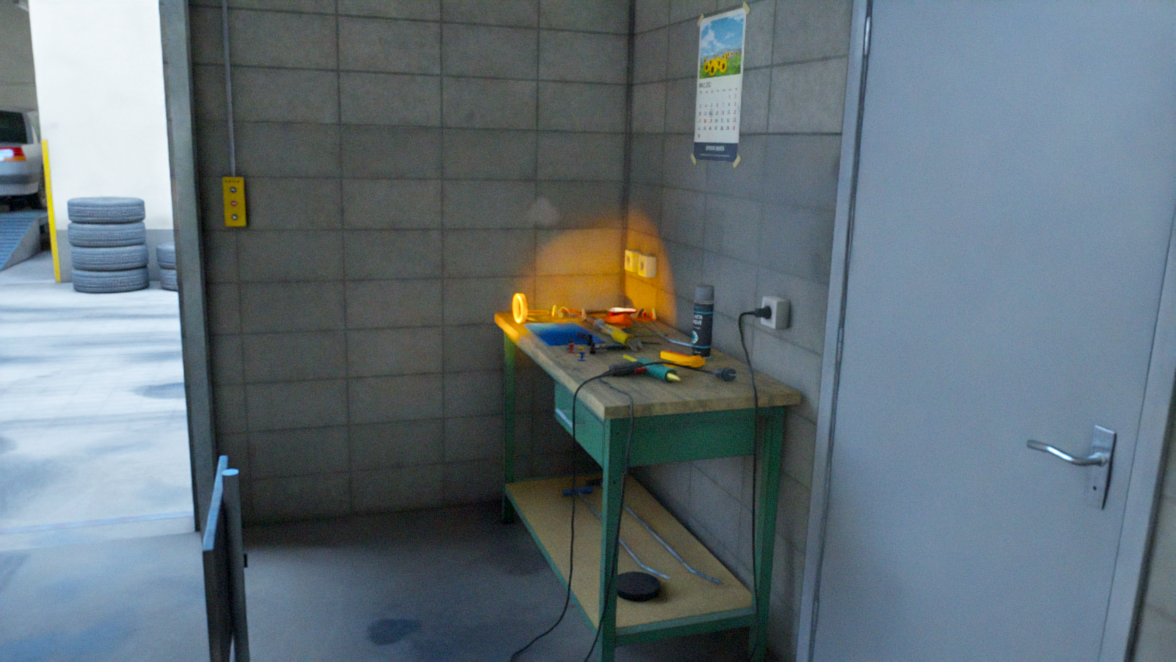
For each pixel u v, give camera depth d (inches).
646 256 137.97
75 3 336.48
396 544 135.50
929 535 80.93
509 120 139.87
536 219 144.68
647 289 142.50
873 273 87.19
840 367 93.16
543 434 153.14
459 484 150.12
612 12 141.48
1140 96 58.99
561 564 115.63
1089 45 62.59
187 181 120.91
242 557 57.64
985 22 71.83
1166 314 57.28
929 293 79.63
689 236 126.75
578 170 145.20
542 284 147.35
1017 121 69.14
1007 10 69.57
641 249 144.21
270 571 125.92
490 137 139.48
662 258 136.25
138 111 351.07
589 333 125.38
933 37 77.68
